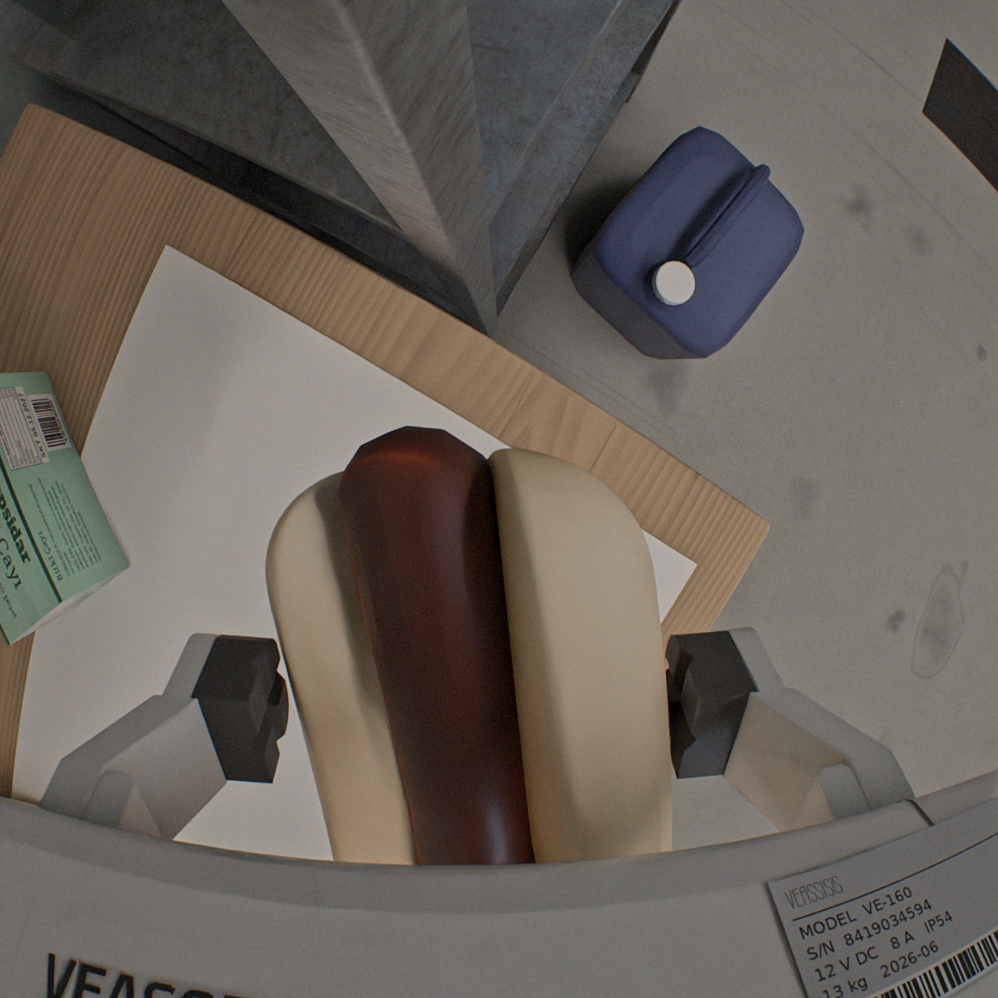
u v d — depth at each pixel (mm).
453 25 107
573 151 661
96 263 340
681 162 839
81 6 286
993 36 1019
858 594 1287
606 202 1157
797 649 1310
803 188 1139
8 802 56
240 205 336
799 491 1249
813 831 59
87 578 322
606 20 296
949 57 1055
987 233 1132
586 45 299
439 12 97
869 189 1132
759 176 785
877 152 1114
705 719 93
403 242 682
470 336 348
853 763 74
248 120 307
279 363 348
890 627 1301
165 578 371
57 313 345
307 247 340
